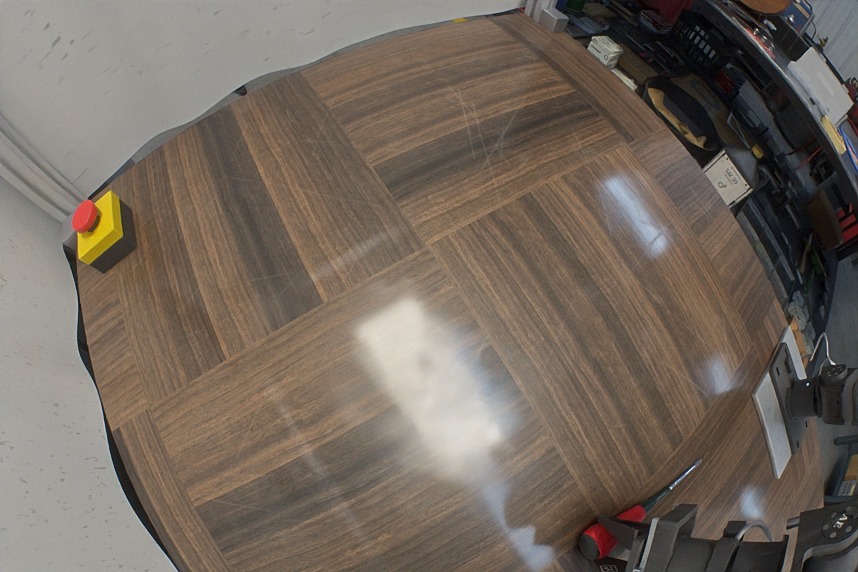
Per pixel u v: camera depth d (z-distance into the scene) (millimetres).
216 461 293
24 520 108
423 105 423
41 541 113
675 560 159
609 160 413
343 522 284
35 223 289
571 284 358
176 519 268
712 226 396
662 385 329
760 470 290
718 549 137
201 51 333
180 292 341
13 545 77
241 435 303
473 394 323
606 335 343
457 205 380
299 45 411
